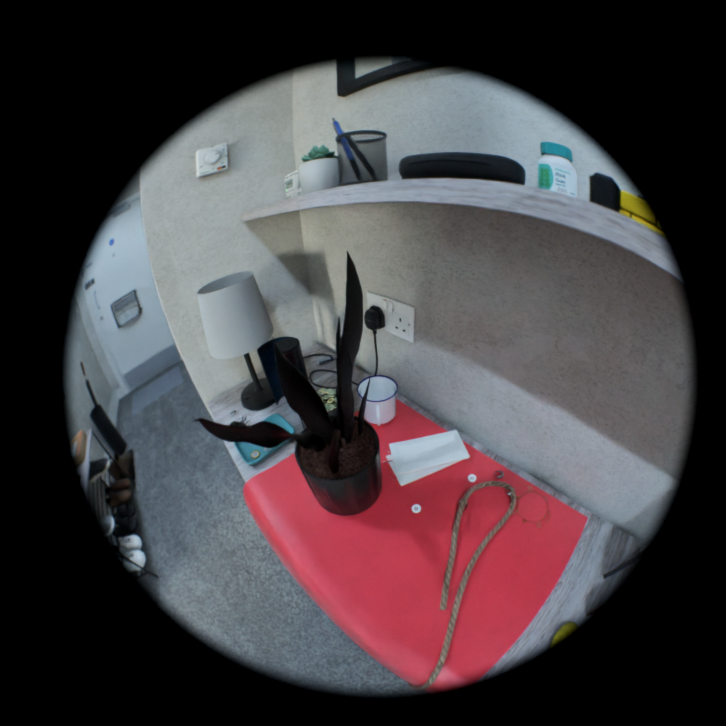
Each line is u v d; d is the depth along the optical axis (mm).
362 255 573
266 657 561
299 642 668
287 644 648
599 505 361
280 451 557
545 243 286
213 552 981
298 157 544
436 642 239
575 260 264
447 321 490
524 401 434
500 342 424
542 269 309
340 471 374
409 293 528
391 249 503
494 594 293
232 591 827
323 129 432
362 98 318
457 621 267
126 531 801
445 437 542
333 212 568
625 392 272
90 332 1463
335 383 738
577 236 244
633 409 266
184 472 1372
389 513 438
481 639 230
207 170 396
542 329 353
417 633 257
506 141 232
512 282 356
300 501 458
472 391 522
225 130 366
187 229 463
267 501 450
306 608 819
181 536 1010
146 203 335
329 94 349
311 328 890
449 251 412
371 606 299
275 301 750
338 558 369
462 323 467
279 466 523
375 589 325
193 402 1933
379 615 286
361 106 334
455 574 335
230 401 694
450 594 308
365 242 545
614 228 105
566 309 308
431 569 348
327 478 365
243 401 668
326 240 641
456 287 439
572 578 271
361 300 337
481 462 509
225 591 817
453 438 538
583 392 335
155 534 966
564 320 318
